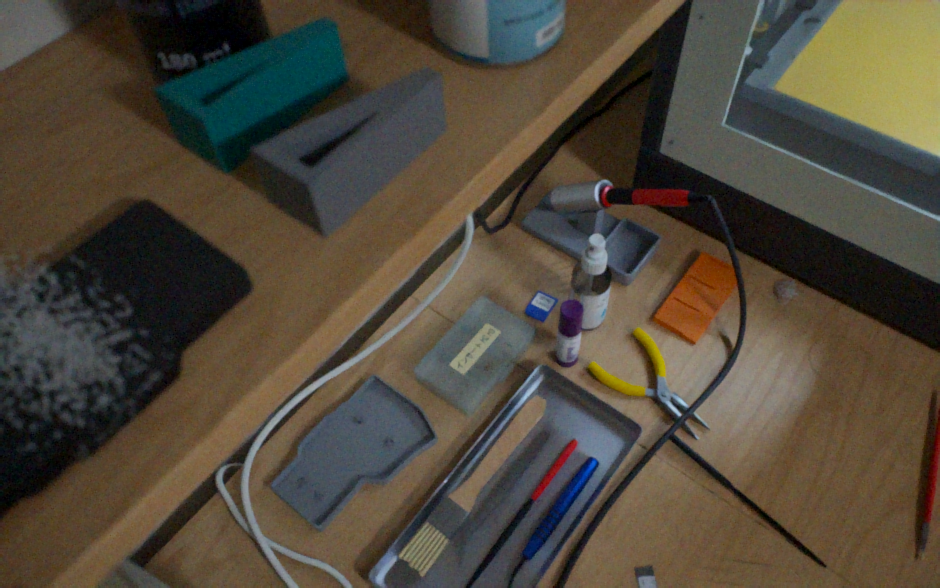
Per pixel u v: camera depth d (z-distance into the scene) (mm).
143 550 654
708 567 594
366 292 274
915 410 666
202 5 304
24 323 257
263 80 299
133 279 267
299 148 276
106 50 362
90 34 371
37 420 235
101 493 229
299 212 285
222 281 264
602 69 350
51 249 289
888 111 675
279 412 684
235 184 305
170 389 250
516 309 747
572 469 645
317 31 314
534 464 649
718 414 671
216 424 242
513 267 779
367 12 372
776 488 630
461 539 613
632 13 362
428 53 351
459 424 676
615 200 712
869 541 601
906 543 599
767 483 632
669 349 713
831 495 624
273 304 269
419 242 288
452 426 675
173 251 274
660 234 796
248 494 635
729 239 662
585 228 774
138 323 255
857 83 699
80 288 265
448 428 674
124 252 274
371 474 650
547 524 604
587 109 980
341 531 623
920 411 665
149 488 230
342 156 269
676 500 627
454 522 611
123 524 225
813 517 614
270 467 659
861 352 703
